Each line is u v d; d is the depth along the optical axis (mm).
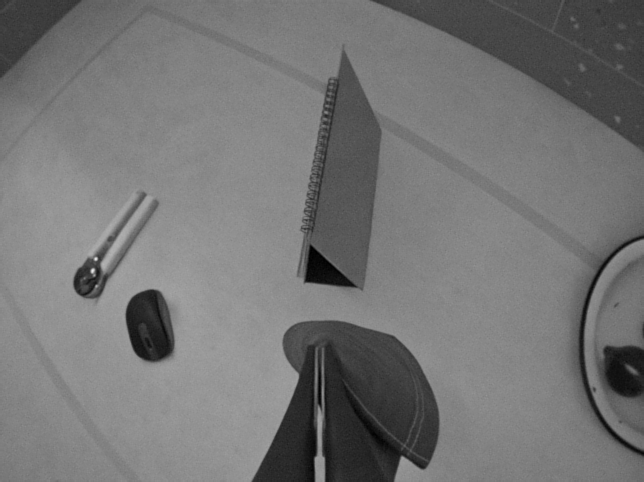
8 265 634
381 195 572
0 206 687
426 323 508
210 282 565
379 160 590
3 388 555
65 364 555
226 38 725
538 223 527
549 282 500
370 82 640
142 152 660
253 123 644
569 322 479
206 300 557
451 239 538
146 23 792
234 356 527
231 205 600
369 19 692
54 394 541
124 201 632
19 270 626
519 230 529
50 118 742
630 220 507
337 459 121
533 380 464
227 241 582
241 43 713
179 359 535
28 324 587
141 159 655
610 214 515
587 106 564
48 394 542
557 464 422
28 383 552
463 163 571
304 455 123
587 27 451
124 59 759
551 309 488
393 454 238
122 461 495
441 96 614
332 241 433
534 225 528
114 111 708
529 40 547
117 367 542
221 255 576
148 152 658
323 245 411
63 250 622
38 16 833
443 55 642
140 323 520
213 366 526
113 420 517
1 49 808
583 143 556
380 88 633
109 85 738
